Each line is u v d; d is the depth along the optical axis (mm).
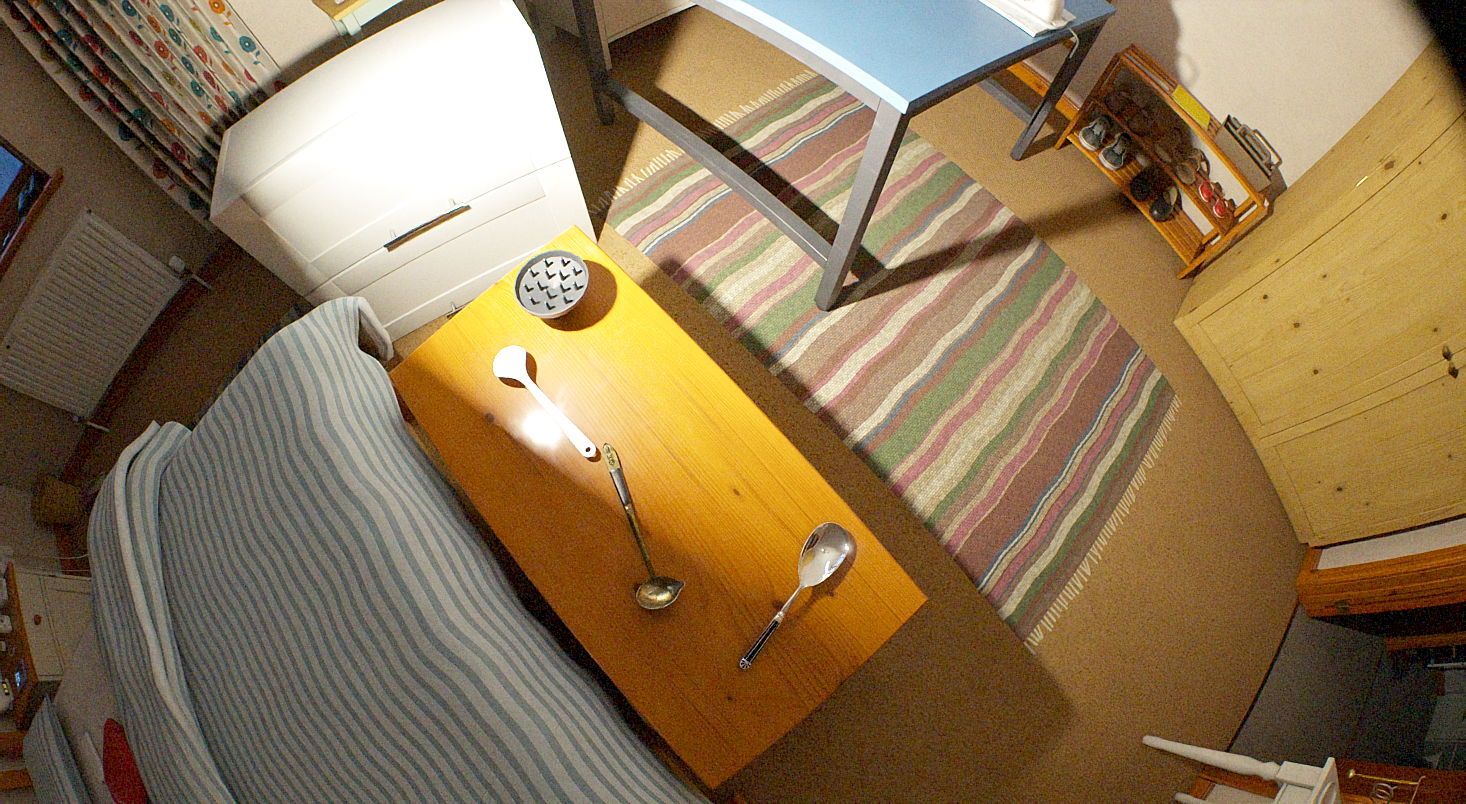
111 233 1056
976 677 1230
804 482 877
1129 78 1221
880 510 1338
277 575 778
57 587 1041
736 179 1313
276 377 858
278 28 1079
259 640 753
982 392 1383
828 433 1386
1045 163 1563
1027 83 1657
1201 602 1200
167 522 813
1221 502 1260
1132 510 1286
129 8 558
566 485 896
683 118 1641
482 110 926
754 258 1499
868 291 1461
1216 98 932
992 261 1470
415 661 738
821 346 1432
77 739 741
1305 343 861
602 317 956
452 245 1273
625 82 1701
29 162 663
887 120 758
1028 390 1379
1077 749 1153
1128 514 1285
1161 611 1212
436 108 860
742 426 901
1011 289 1447
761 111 1631
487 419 927
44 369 1072
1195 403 1339
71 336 1129
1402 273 380
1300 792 453
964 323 1429
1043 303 1433
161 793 583
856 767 1203
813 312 1454
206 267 1586
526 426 921
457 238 1258
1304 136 668
